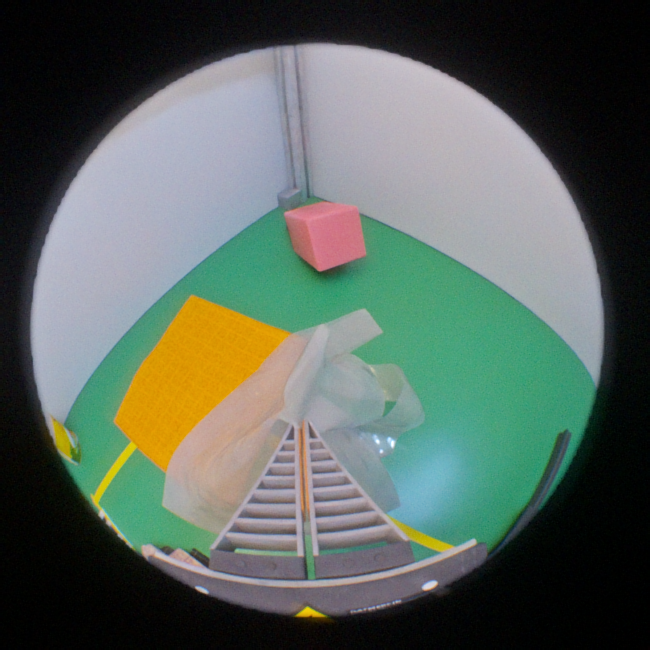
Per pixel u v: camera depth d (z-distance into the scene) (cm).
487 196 31.4
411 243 47.7
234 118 33.0
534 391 30.8
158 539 21.8
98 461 27.4
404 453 29.0
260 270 45.5
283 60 25.1
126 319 39.2
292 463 12.5
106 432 30.5
